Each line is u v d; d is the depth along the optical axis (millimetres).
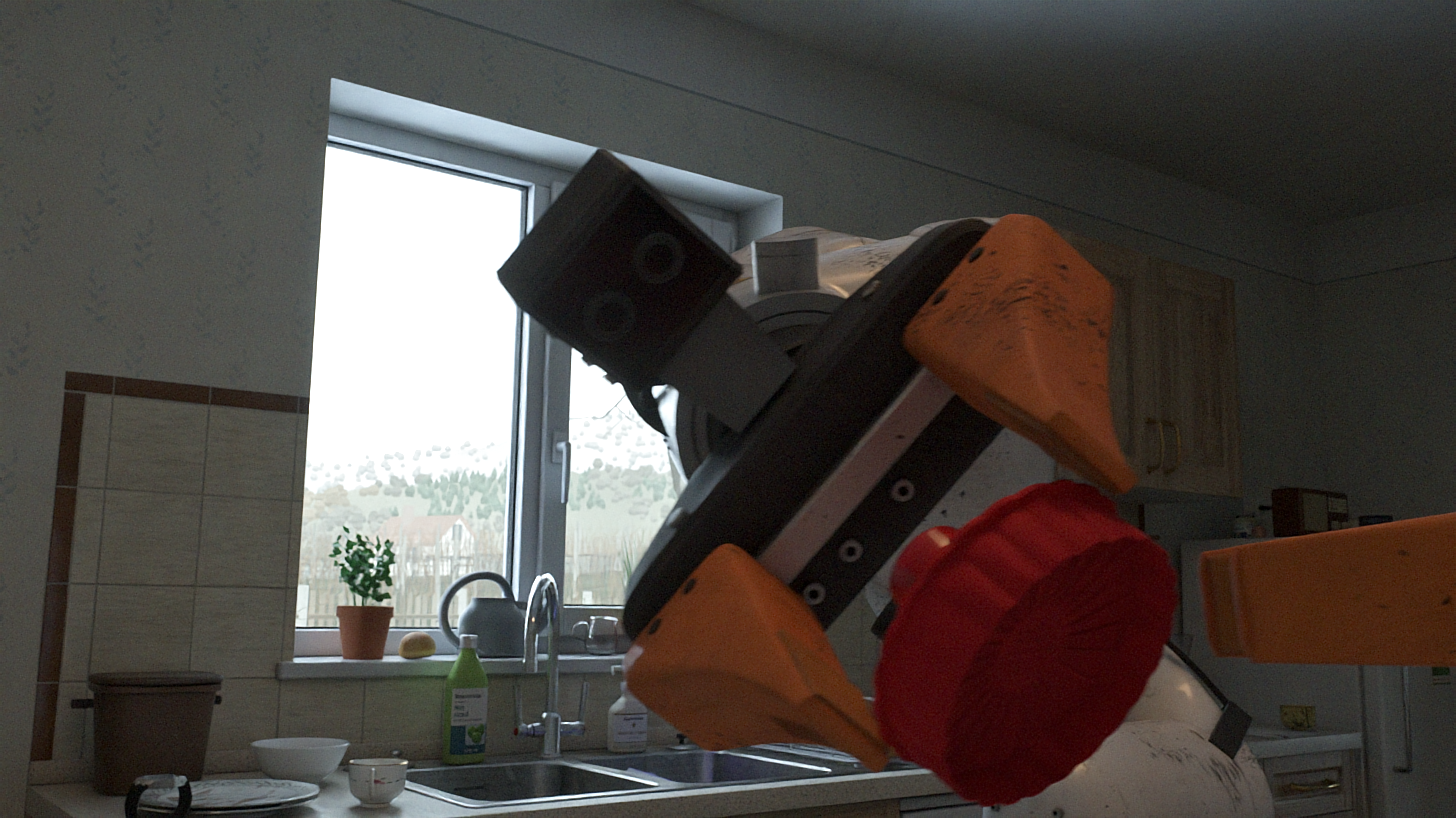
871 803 2225
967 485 442
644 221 301
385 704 2318
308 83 2360
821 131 3142
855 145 3208
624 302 306
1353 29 3006
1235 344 3570
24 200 2051
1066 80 3326
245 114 2283
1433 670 3479
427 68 2511
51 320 2056
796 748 2668
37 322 2043
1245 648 213
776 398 316
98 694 1902
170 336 2164
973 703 224
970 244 302
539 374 2778
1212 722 721
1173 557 3834
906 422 302
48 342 2050
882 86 3292
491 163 2763
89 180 2114
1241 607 213
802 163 3092
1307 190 4161
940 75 3308
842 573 313
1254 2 2881
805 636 265
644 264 304
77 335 2077
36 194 2063
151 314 2149
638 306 309
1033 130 3651
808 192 3093
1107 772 637
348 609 2330
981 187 3485
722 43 2979
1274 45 3098
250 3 2311
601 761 2414
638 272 304
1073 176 3741
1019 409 228
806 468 307
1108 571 229
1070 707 241
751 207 3129
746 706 258
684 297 312
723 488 307
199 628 2139
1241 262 4248
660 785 2057
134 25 2184
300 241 2318
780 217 3039
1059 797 634
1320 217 4443
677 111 2877
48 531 2020
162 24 2213
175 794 1775
